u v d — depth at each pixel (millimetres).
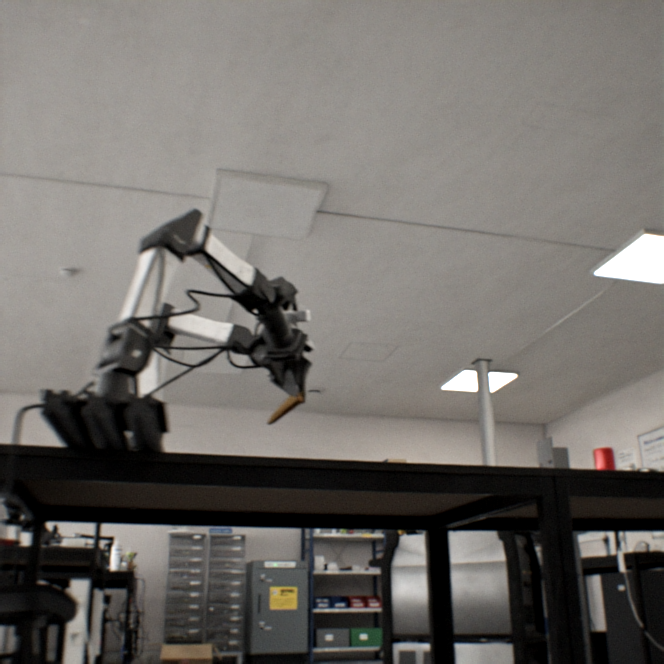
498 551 2977
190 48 2930
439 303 5394
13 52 2922
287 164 3711
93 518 1845
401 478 1410
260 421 7967
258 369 6794
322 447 8040
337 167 3741
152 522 1879
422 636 3029
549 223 4294
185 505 1830
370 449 8173
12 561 3856
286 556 7523
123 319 1298
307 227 4248
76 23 2786
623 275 4889
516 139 3524
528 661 2871
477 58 2999
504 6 2733
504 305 5440
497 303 5404
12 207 4056
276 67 3043
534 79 3119
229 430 7844
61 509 1833
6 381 7081
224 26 2821
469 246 4560
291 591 6859
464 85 3157
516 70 3067
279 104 3269
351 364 6685
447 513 1954
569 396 7764
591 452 7843
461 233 4403
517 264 4801
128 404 1107
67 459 1266
